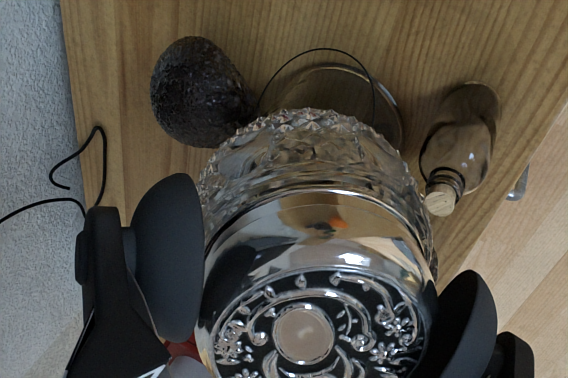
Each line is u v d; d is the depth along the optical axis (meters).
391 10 0.335
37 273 0.671
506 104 0.336
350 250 0.122
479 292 0.134
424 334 0.137
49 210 0.640
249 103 0.390
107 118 0.525
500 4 0.305
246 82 0.396
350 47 0.362
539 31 0.304
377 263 0.123
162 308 0.118
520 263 1.036
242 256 0.126
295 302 0.126
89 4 0.450
